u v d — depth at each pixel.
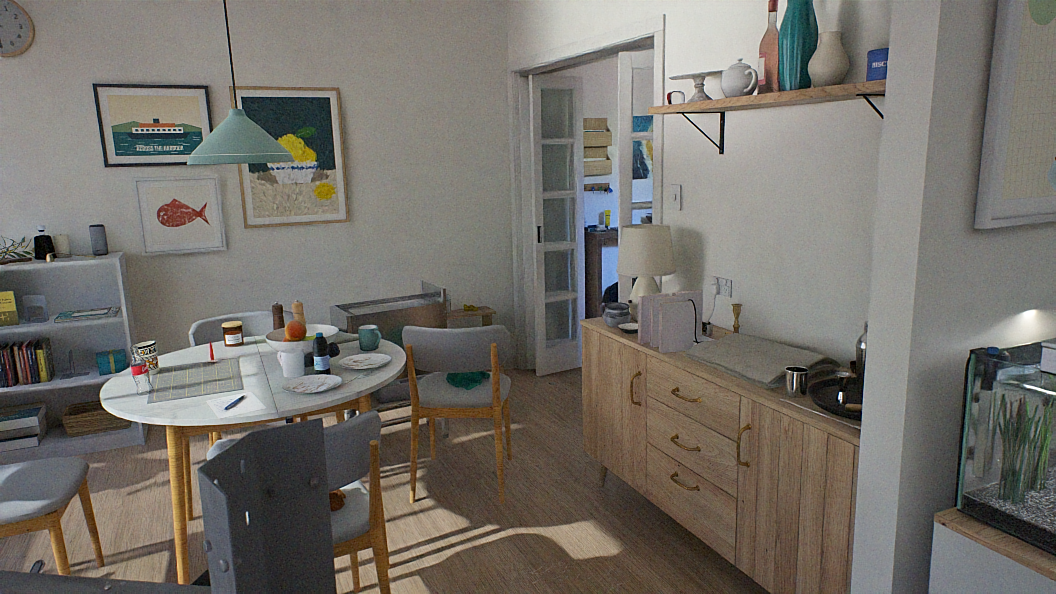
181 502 2.420
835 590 2.025
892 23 1.530
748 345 2.578
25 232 3.908
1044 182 1.614
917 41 1.483
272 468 1.144
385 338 3.684
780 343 2.549
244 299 4.415
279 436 1.141
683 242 3.269
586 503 3.226
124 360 3.993
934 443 1.660
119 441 3.997
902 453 1.621
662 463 2.764
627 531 2.984
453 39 4.663
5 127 3.796
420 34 4.573
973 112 1.523
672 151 3.273
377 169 4.607
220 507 0.934
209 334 3.467
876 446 1.680
